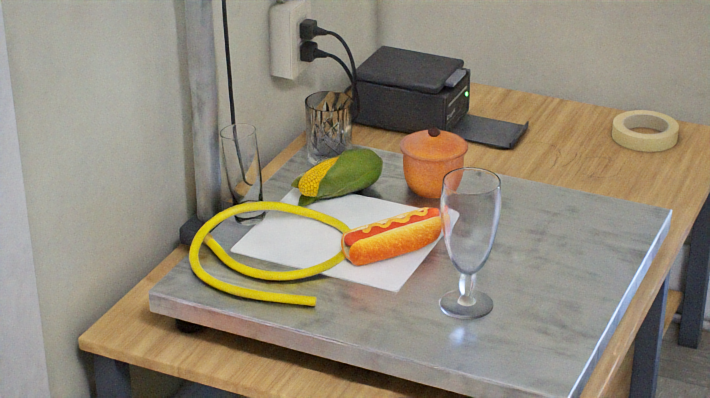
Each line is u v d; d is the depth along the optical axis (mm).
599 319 1910
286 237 2086
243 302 1945
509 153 2485
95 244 2044
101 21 1943
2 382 1868
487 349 1852
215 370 1946
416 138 2179
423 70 2532
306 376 1935
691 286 2681
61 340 2014
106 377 2041
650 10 2580
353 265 2021
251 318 1914
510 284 1983
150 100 2101
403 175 2251
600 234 2098
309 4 2426
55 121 1893
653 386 2361
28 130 1842
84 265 2029
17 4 1768
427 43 2796
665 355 2722
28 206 1876
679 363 2700
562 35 2672
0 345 1847
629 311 2068
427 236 2036
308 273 1990
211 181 2152
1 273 1817
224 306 1937
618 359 1970
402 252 2026
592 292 1966
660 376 2665
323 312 1924
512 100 2665
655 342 2312
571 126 2573
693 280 2673
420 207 2165
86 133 1965
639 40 2614
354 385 1917
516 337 1875
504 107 2639
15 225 1823
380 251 2002
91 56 1938
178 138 2199
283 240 2079
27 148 1848
